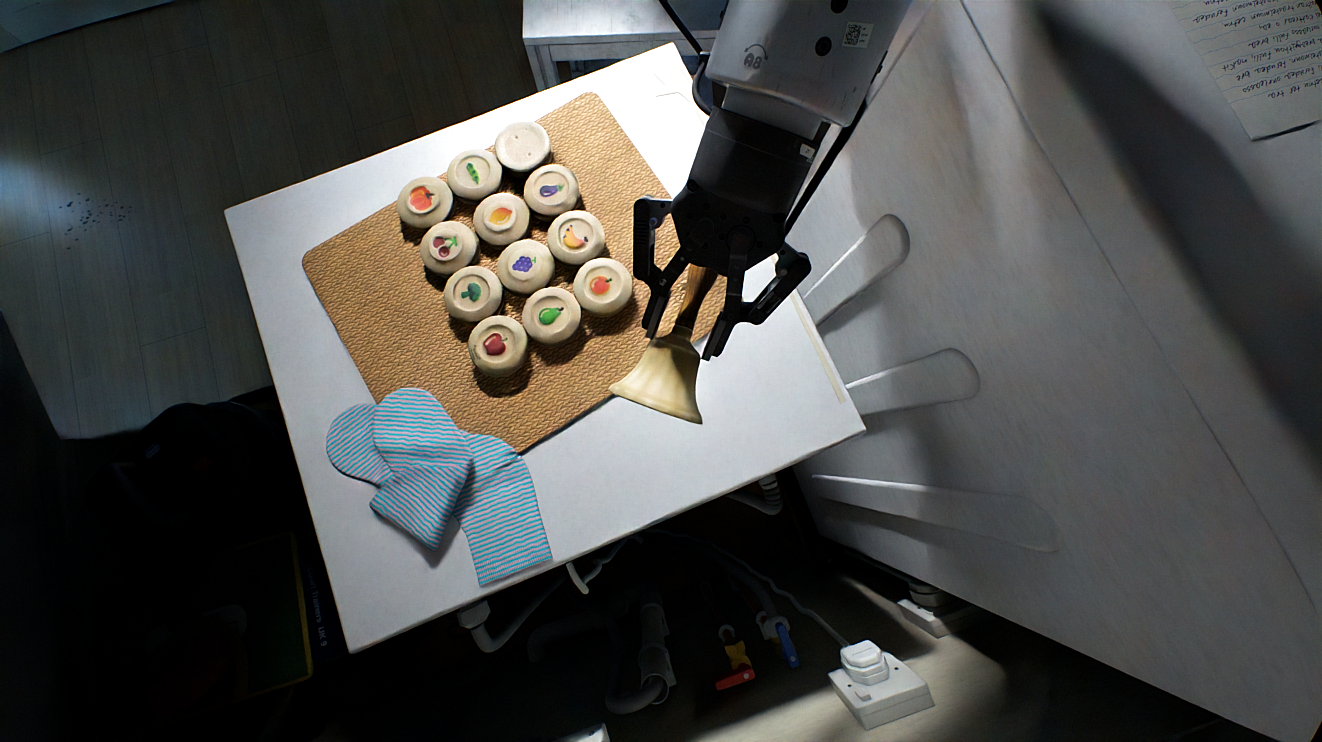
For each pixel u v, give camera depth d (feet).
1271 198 0.838
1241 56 0.884
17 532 2.298
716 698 2.276
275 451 3.756
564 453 1.705
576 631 3.642
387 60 5.234
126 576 4.326
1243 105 0.867
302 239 1.865
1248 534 0.882
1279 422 0.782
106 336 4.723
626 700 2.178
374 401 1.748
